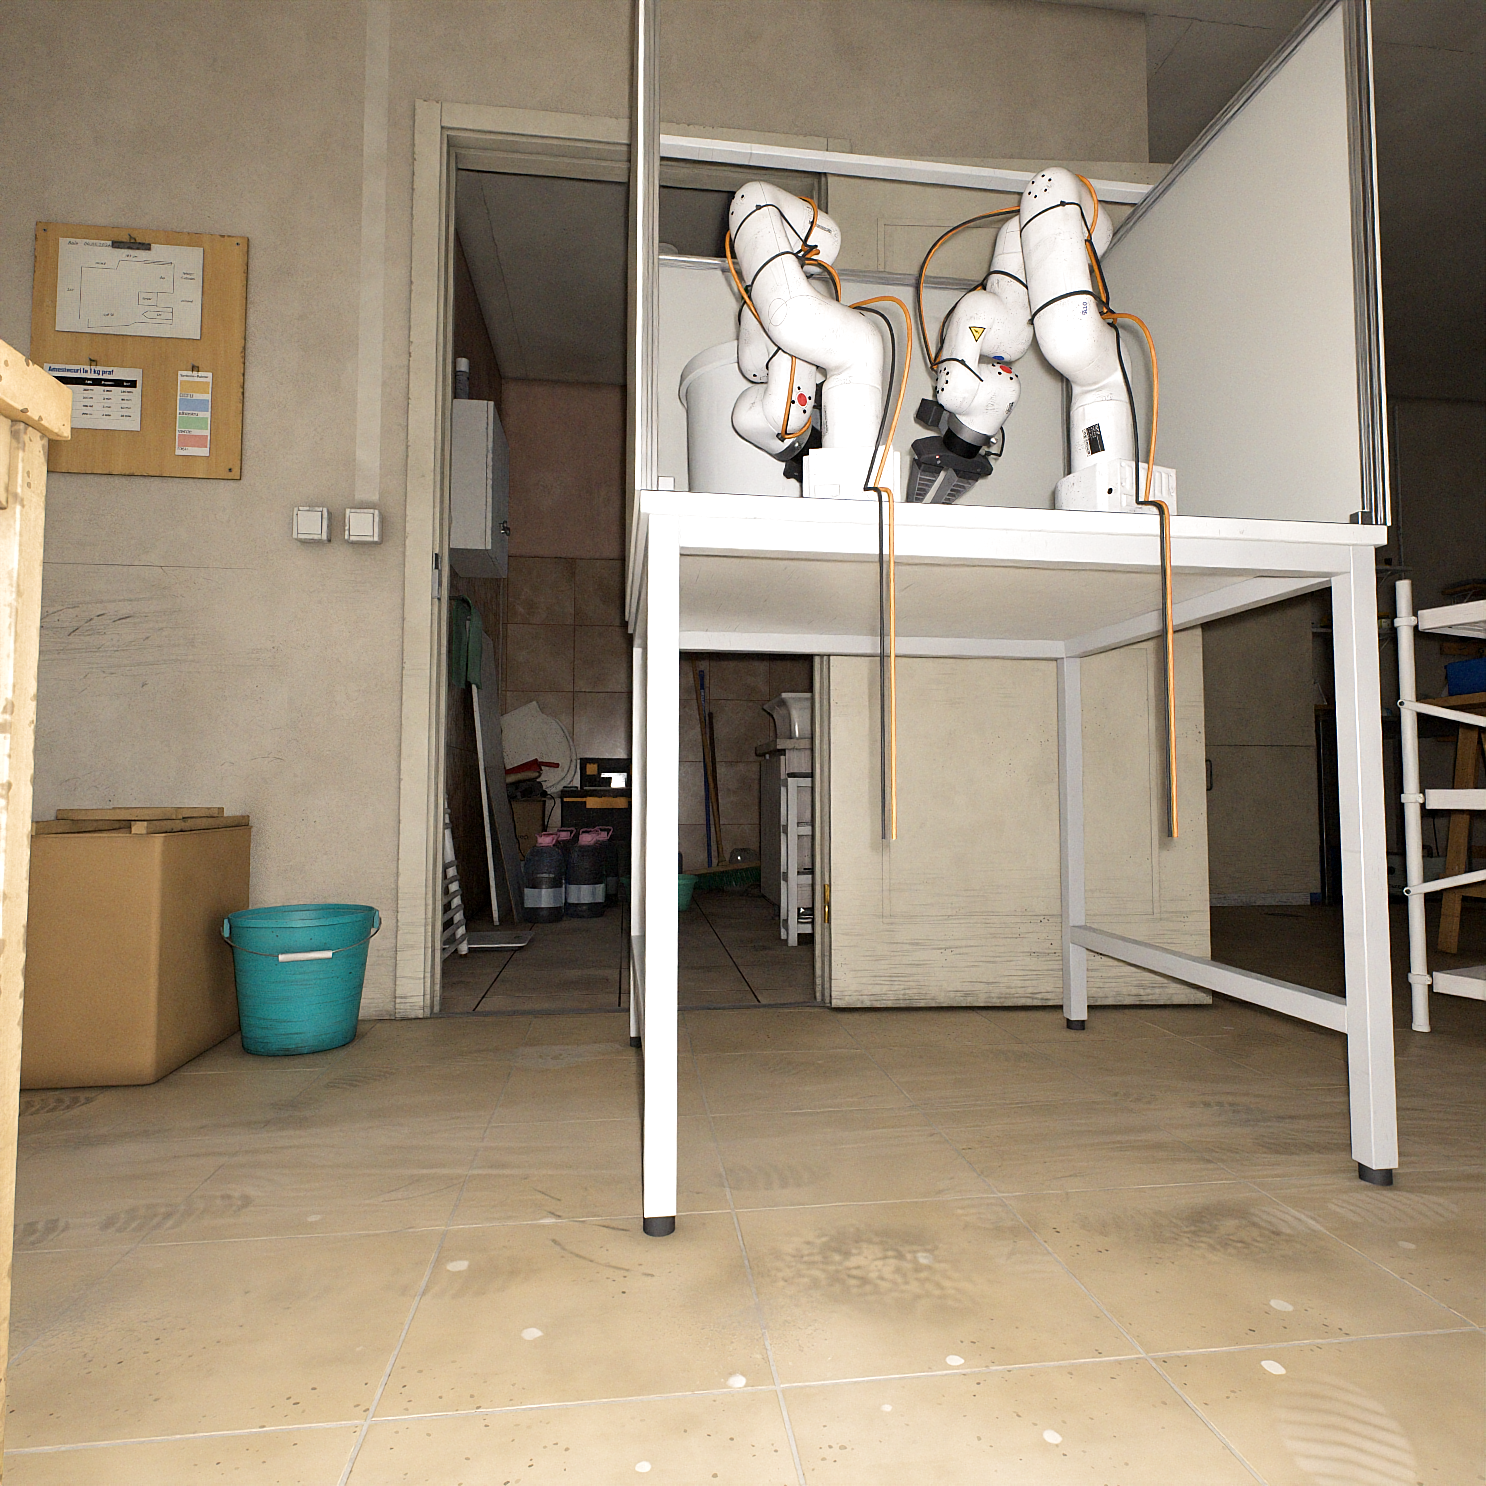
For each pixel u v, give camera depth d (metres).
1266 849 4.074
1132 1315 0.892
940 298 2.059
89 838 1.596
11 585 0.597
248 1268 0.979
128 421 2.043
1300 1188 1.178
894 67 2.339
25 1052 1.565
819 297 1.152
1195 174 1.641
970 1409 0.756
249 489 2.079
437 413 2.143
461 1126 1.397
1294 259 1.400
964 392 1.355
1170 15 2.446
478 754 3.521
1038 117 2.384
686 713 4.903
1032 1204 1.132
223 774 2.038
